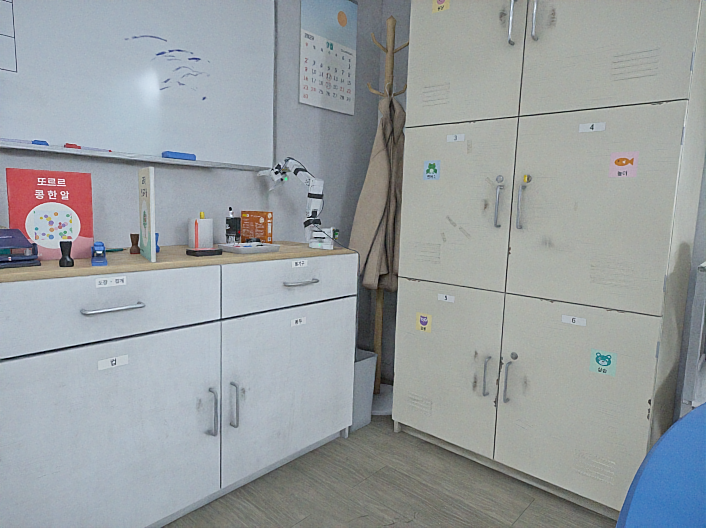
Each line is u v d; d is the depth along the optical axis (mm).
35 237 1197
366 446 1846
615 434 1401
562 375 1487
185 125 1692
